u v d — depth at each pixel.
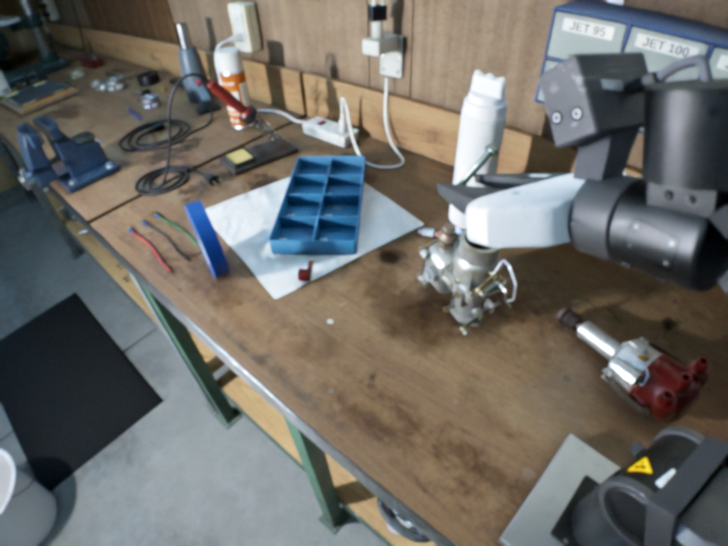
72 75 1.560
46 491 1.159
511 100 0.746
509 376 0.515
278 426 1.182
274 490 1.233
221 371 1.556
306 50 1.012
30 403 1.443
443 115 0.842
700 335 0.547
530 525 0.374
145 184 0.888
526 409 0.481
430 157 0.928
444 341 0.558
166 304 0.647
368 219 0.762
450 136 0.860
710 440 0.270
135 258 0.702
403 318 0.590
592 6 0.510
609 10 0.494
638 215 0.210
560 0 0.592
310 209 0.782
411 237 0.723
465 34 0.728
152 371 1.558
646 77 0.206
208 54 1.263
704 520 0.231
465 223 0.284
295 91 1.098
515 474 0.425
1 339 1.673
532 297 0.612
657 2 0.507
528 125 0.753
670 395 0.400
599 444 0.443
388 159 0.930
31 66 1.707
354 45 0.908
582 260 0.669
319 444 0.484
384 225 0.747
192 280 0.657
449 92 0.823
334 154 0.954
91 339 1.672
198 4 1.181
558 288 0.624
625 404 0.477
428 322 0.583
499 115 0.587
